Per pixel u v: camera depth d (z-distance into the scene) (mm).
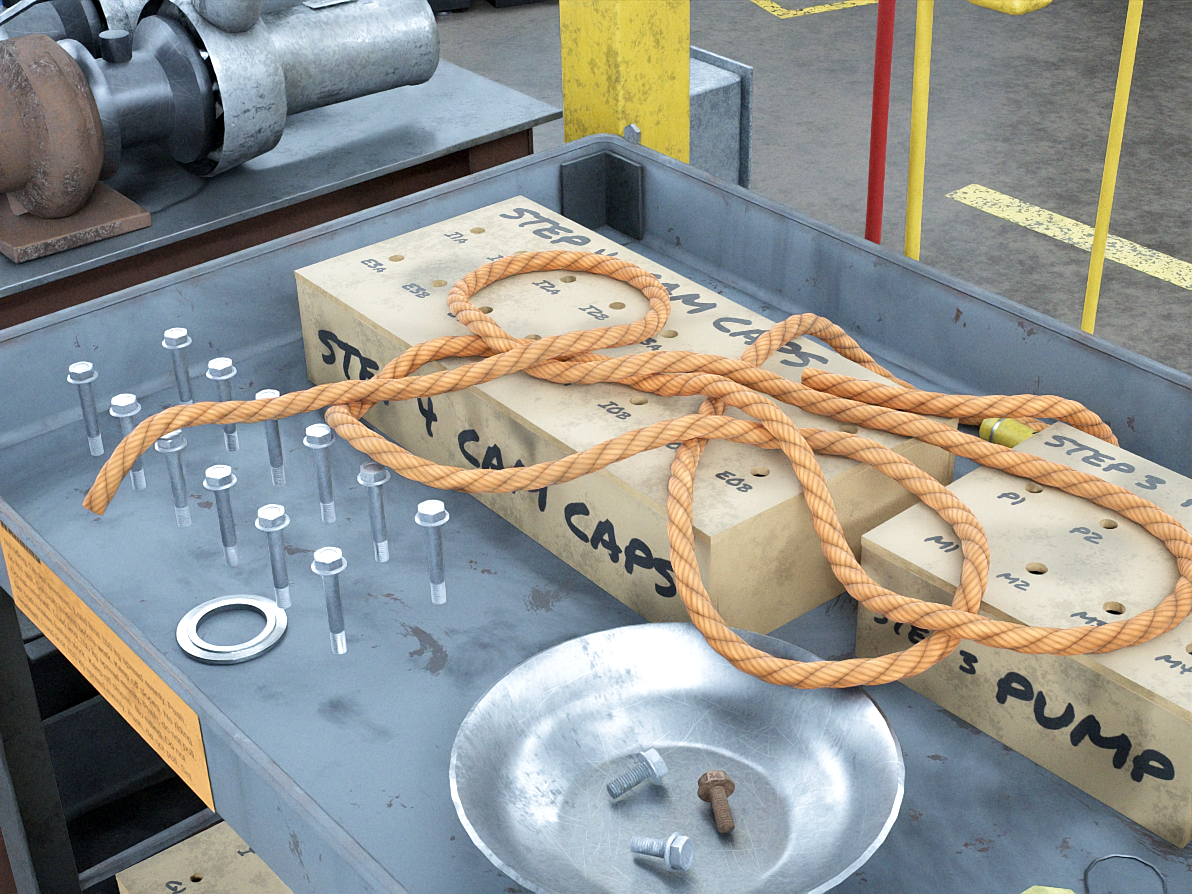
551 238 924
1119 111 1307
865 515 748
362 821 650
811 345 819
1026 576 669
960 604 649
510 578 776
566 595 764
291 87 1143
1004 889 613
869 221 1562
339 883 580
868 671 638
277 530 704
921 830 638
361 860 555
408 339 833
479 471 725
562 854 616
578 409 775
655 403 777
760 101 3653
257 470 856
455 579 776
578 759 656
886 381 789
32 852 989
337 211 1228
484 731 637
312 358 918
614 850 619
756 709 667
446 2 4155
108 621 666
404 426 862
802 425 759
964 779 660
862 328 947
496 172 1019
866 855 573
